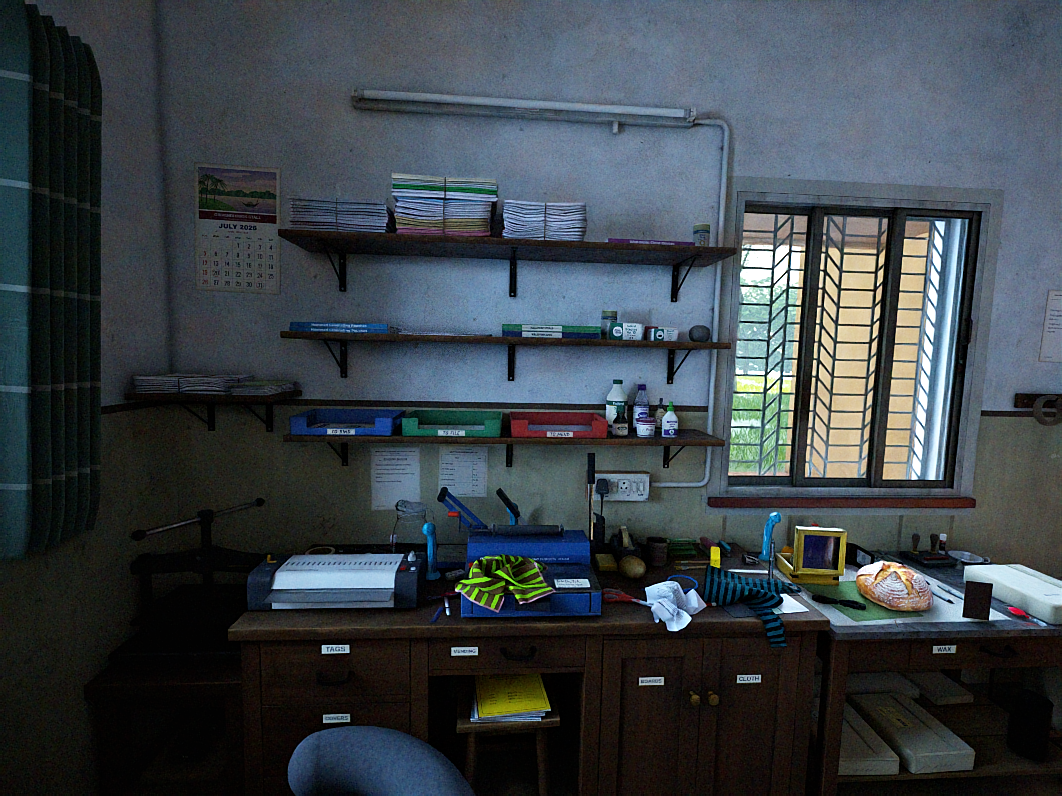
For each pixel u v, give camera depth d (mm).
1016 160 1974
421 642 1391
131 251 1613
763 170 1907
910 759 1615
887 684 1979
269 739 1386
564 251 1692
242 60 1740
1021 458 2099
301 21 1742
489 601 1370
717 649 1457
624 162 1867
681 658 1460
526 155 1839
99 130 1223
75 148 1159
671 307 1931
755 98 1879
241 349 1832
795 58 1875
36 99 1073
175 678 1481
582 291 1901
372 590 1430
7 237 1058
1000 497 2109
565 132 1841
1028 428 2088
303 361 1852
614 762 1468
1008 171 1976
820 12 1866
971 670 2178
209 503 1876
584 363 1928
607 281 1904
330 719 1392
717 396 1976
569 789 1774
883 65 1901
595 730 1454
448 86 1797
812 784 1604
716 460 2000
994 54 1928
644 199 1885
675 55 1843
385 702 1404
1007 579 1687
